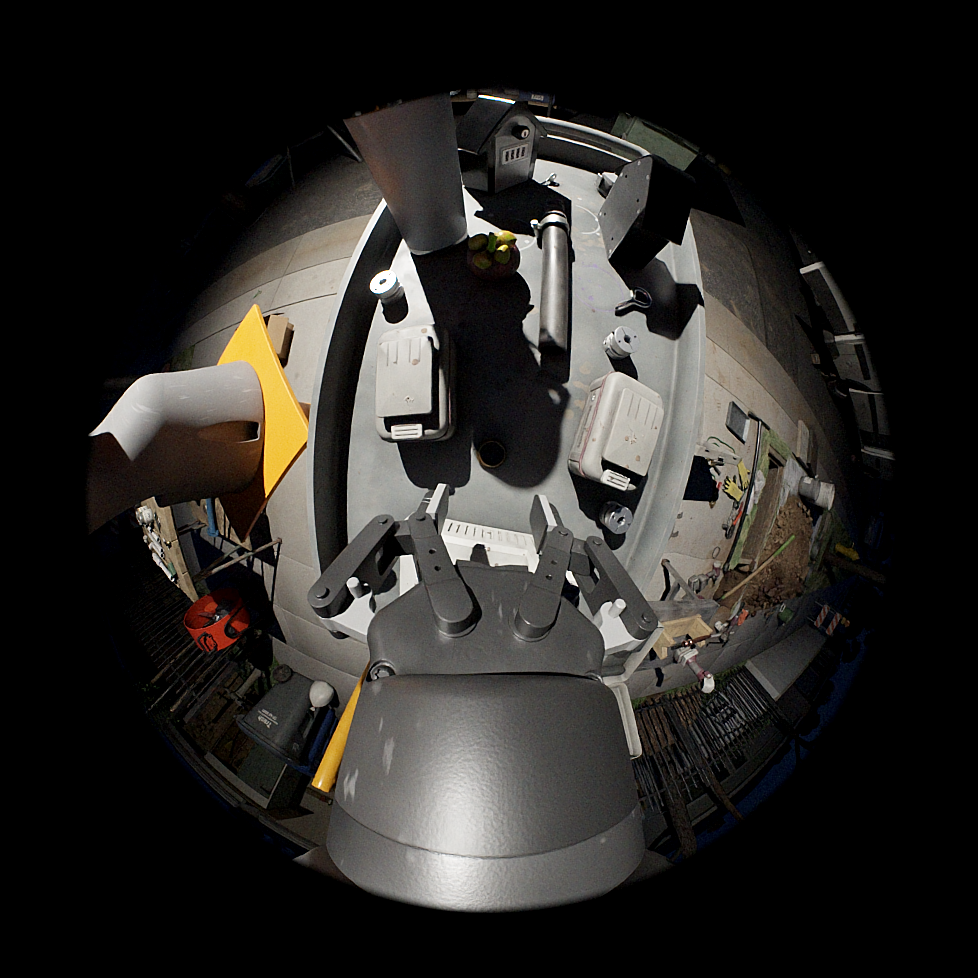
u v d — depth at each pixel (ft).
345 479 0.846
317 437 0.671
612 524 0.783
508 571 0.298
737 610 4.498
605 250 0.568
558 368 0.736
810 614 6.036
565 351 0.661
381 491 0.858
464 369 0.742
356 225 2.136
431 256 0.583
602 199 0.451
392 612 0.220
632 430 0.589
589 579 0.376
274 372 0.719
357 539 0.301
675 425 0.728
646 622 0.228
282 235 1.842
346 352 0.679
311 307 2.629
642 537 0.871
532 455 0.820
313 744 4.119
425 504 0.434
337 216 1.951
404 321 0.686
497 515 0.879
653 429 0.585
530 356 0.727
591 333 0.693
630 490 0.681
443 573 0.256
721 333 2.631
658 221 0.277
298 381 3.024
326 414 0.688
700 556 3.882
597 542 0.359
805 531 3.446
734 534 3.757
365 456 0.823
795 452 3.096
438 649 0.193
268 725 2.879
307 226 1.907
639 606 0.252
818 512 3.636
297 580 4.120
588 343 0.705
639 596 0.267
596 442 0.642
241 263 1.839
